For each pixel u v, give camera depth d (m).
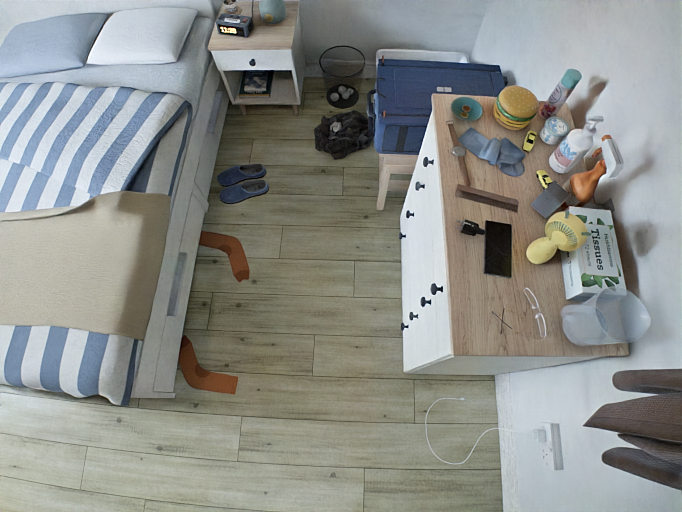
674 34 0.692
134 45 1.645
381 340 1.728
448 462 1.530
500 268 0.895
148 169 1.453
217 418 1.605
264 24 1.752
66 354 1.183
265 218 1.966
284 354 1.708
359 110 2.235
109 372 1.168
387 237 1.921
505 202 0.971
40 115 1.529
